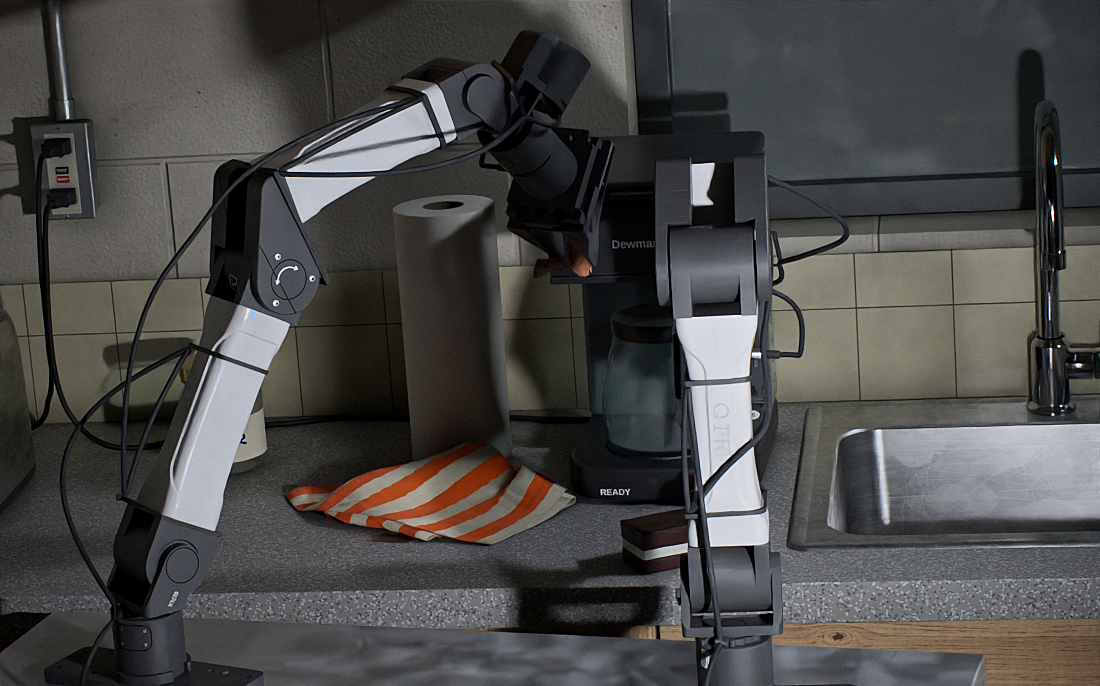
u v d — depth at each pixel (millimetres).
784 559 2772
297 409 3394
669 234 2334
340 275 3345
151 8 3312
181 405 2545
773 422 3130
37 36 3341
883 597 2694
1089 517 3151
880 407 3243
